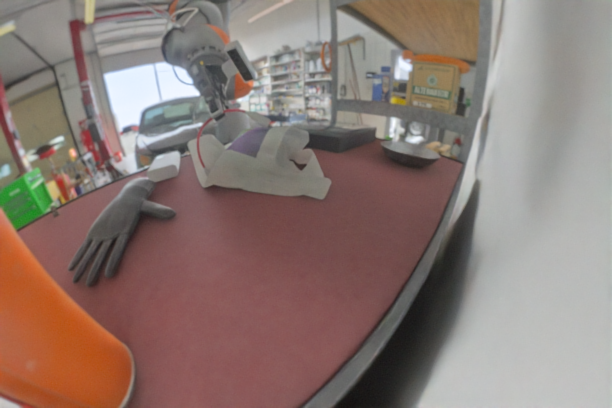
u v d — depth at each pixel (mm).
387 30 717
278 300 147
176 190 338
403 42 842
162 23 3601
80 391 55
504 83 193
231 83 769
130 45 4201
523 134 88
